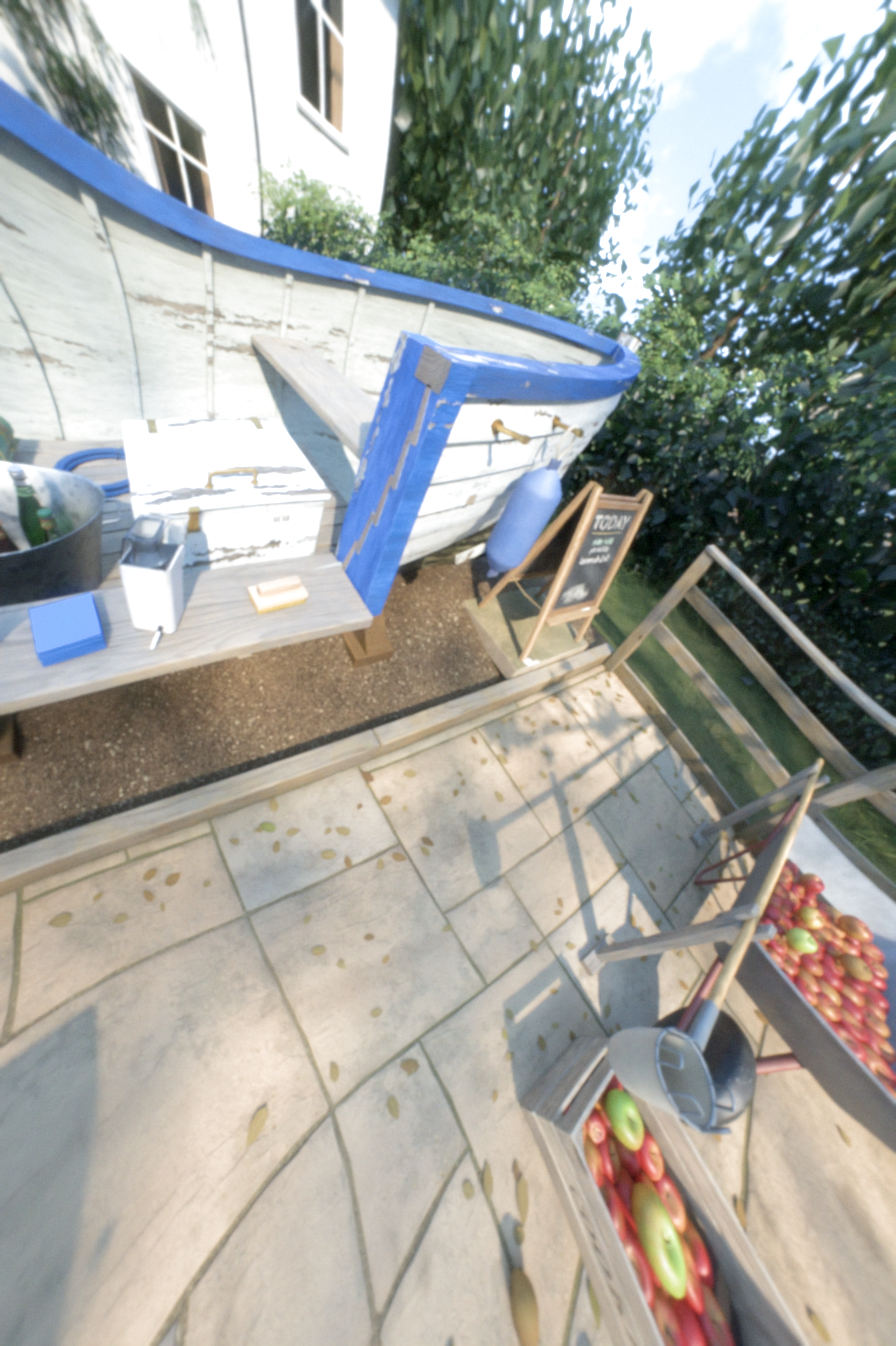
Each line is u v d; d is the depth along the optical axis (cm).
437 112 926.7
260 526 99.4
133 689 140.1
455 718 189.4
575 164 1323.2
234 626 85.2
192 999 100.3
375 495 89.3
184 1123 86.8
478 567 262.6
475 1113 103.9
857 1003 115.8
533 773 194.5
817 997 111.9
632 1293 82.6
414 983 123.2
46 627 64.8
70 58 662.4
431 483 88.7
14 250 115.8
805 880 135.2
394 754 177.3
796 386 273.5
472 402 76.6
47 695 62.2
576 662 240.8
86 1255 77.8
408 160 953.7
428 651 208.9
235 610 87.9
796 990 98.9
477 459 93.2
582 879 167.0
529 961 138.6
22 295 119.8
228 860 129.1
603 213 1282.3
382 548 91.7
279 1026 103.3
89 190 114.0
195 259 131.3
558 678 233.6
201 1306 78.5
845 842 169.6
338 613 97.4
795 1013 103.1
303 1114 93.3
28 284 119.8
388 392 77.5
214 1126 87.8
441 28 875.4
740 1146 121.6
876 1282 118.7
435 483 93.1
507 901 151.7
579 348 181.9
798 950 116.4
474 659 221.1
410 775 173.0
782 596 341.7
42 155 110.2
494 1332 87.7
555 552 208.4
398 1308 84.6
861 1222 124.3
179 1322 77.7
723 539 319.9
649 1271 89.4
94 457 127.9
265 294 147.2
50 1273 76.7
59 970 94.5
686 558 370.3
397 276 153.1
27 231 115.4
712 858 195.9
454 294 162.6
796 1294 110.1
